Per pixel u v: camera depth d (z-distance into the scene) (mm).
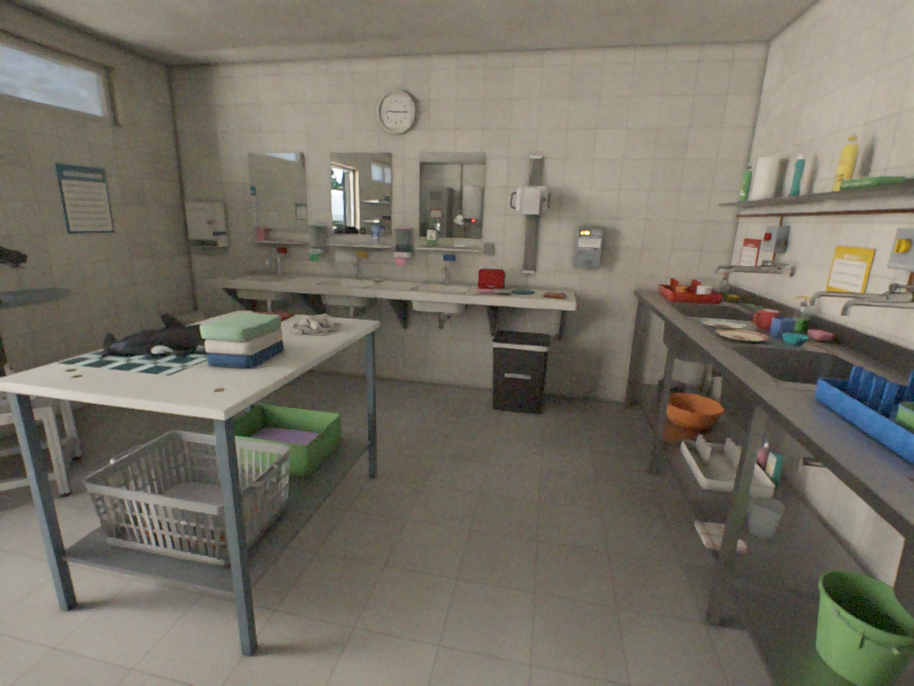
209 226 3811
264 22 2794
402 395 3622
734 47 2889
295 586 1729
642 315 3410
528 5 2477
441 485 2415
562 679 1405
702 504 1991
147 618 1571
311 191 3699
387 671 1414
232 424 1268
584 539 2034
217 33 2985
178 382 1385
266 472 1631
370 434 2397
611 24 2681
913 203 1602
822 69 2239
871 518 1680
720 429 2736
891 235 1696
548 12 2553
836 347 1870
